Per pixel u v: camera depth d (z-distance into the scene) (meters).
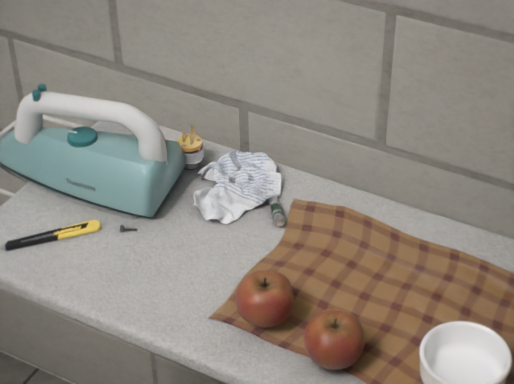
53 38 1.694
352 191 1.446
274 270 1.324
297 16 1.426
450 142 1.422
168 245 1.364
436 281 1.304
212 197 1.414
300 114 1.527
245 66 1.525
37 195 1.448
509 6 1.261
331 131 1.519
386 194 1.536
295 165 1.593
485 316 1.256
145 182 1.370
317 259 1.338
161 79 1.629
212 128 1.635
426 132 1.432
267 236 1.375
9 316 2.286
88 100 1.373
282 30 1.453
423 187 1.493
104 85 1.700
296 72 1.485
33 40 1.723
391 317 1.258
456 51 1.334
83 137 1.412
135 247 1.362
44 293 1.301
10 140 1.460
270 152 1.603
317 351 1.155
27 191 1.455
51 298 1.297
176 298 1.288
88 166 1.397
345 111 1.483
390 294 1.288
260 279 1.223
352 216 1.401
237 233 1.381
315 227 1.386
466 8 1.291
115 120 1.362
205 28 1.520
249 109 1.573
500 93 1.338
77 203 1.433
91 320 1.276
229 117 1.603
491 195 1.442
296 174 1.477
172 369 2.088
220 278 1.315
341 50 1.423
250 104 1.567
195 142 1.463
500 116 1.358
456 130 1.405
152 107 1.674
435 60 1.357
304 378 1.187
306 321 1.254
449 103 1.386
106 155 1.391
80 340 2.198
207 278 1.315
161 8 1.540
